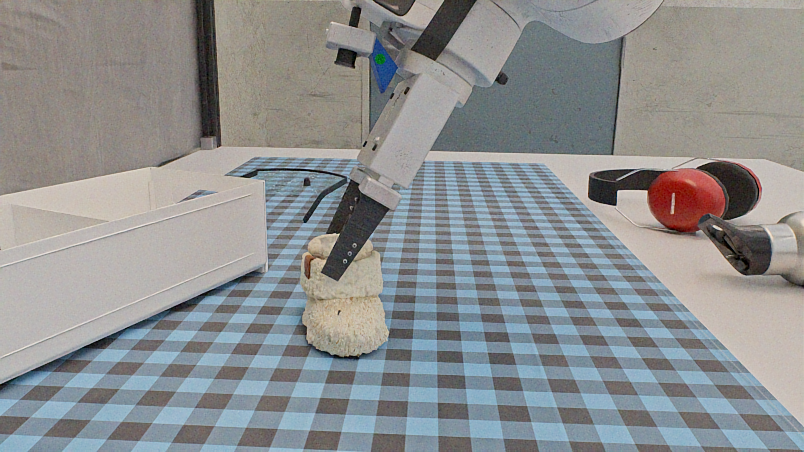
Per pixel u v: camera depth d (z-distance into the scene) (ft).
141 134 3.843
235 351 1.587
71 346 1.503
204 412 1.318
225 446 1.206
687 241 2.603
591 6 1.397
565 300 1.951
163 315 1.793
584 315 1.841
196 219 1.821
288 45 7.313
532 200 3.273
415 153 1.536
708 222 2.123
